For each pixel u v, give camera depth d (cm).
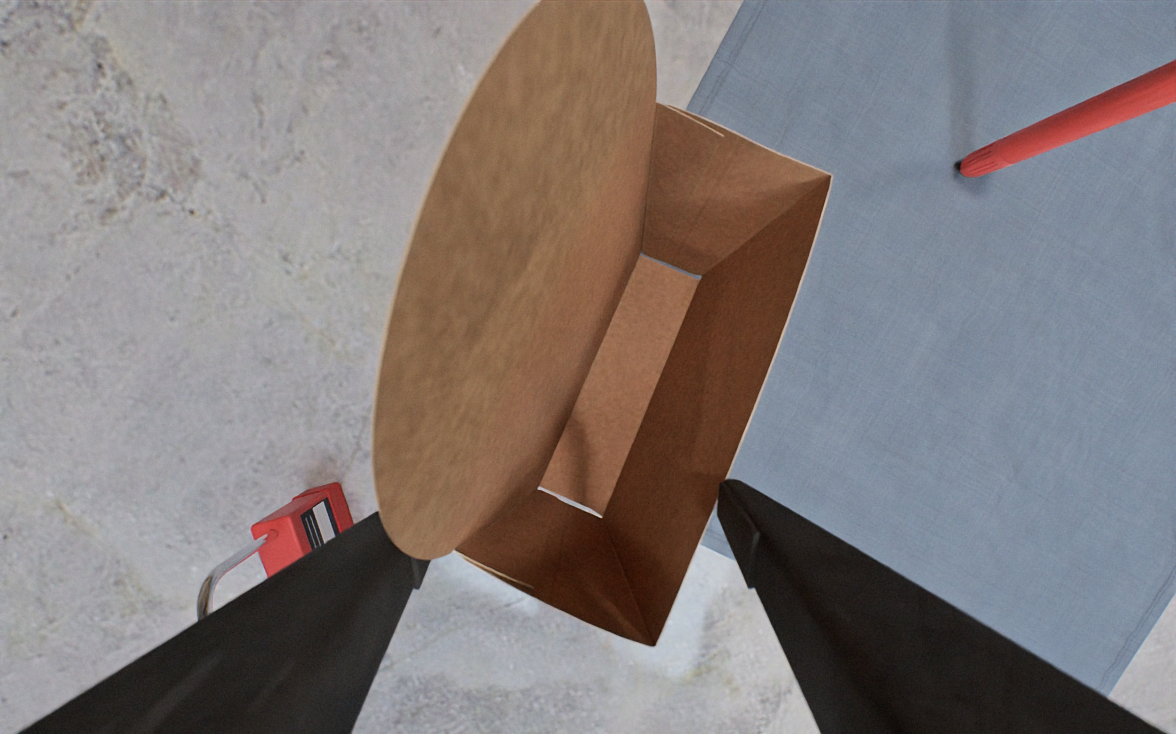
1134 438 25.4
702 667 25.9
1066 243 24.2
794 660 7.6
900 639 6.2
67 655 24.7
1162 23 23.3
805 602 7.3
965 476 25.3
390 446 6.7
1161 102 15.7
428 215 5.5
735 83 22.9
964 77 23.2
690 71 22.9
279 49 22.2
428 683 25.5
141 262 22.9
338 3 22.1
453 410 8.3
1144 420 25.3
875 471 25.1
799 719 26.4
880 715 5.5
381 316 23.5
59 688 24.9
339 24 22.2
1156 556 26.1
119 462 23.8
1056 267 24.3
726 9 22.6
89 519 24.0
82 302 23.0
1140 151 23.9
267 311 23.3
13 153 22.2
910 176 23.6
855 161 23.5
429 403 7.4
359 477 24.3
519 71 6.2
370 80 22.4
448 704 25.7
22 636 24.5
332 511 23.0
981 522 25.5
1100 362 24.9
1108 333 24.7
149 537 24.2
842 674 6.2
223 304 23.2
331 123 22.6
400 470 7.3
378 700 25.5
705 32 22.7
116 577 24.4
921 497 25.3
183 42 22.0
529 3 22.3
